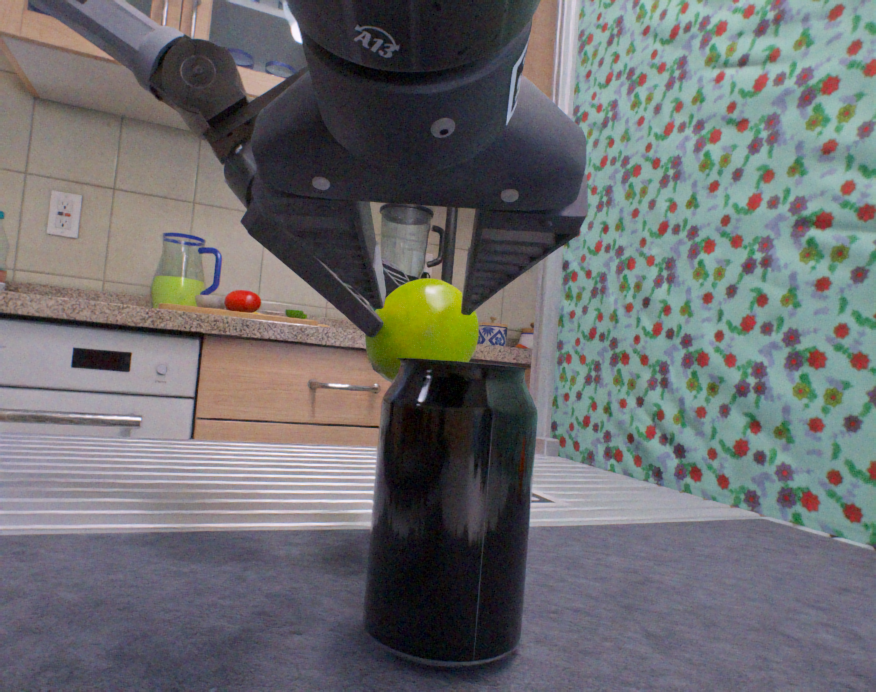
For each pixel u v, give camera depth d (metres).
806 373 0.540
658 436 0.711
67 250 1.455
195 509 0.419
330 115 0.144
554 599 0.290
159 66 0.444
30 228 1.425
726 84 0.665
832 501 0.506
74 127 1.466
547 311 0.941
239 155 0.442
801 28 0.581
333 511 0.451
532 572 0.330
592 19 0.940
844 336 0.511
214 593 0.263
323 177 0.179
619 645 0.243
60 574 0.269
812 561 0.397
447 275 0.858
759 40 0.628
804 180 0.562
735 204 0.636
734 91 0.653
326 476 0.592
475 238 0.218
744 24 0.649
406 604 0.206
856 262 0.507
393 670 0.208
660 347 0.724
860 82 0.520
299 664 0.207
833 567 0.386
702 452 0.645
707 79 0.693
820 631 0.275
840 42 0.541
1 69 1.410
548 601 0.287
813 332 0.538
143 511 0.403
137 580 0.270
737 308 0.621
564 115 0.174
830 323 0.524
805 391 0.539
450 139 0.140
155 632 0.221
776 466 0.559
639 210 0.787
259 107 0.448
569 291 0.927
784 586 0.338
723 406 0.625
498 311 1.922
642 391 0.746
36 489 0.439
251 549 0.329
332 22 0.110
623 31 0.858
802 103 0.572
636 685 0.211
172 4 1.264
